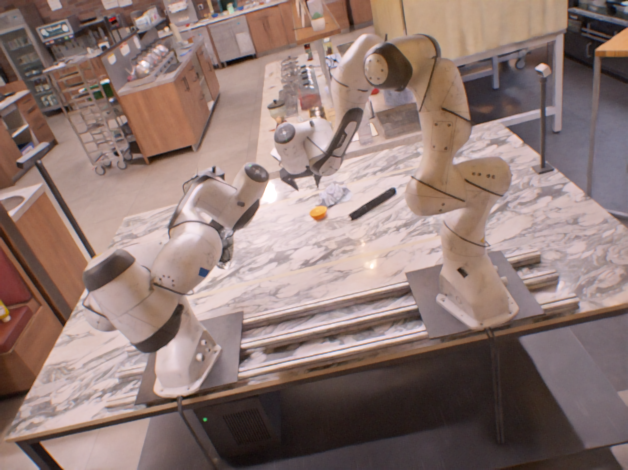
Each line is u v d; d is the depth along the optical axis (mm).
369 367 1329
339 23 9438
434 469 1703
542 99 1711
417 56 1110
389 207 1919
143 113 5637
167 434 2131
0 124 6702
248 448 1934
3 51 9467
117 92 5498
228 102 7481
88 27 9942
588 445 1639
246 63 9626
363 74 1217
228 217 1218
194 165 5542
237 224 1227
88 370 1555
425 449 1773
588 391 1800
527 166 1912
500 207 1727
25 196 3210
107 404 1362
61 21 9363
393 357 1299
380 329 1379
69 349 1674
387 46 1086
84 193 5697
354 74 1224
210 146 5956
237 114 6814
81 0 9705
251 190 1231
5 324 2812
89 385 1494
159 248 1215
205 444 2036
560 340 2019
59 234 3411
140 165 6030
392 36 4016
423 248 1642
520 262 1444
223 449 1929
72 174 6434
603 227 1499
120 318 907
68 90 5524
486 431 1771
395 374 2088
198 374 1346
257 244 1939
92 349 1641
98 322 982
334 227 1899
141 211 4832
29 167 7206
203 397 1344
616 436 1640
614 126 3854
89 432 2569
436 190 1134
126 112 5622
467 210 1204
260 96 7299
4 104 6856
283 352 1400
